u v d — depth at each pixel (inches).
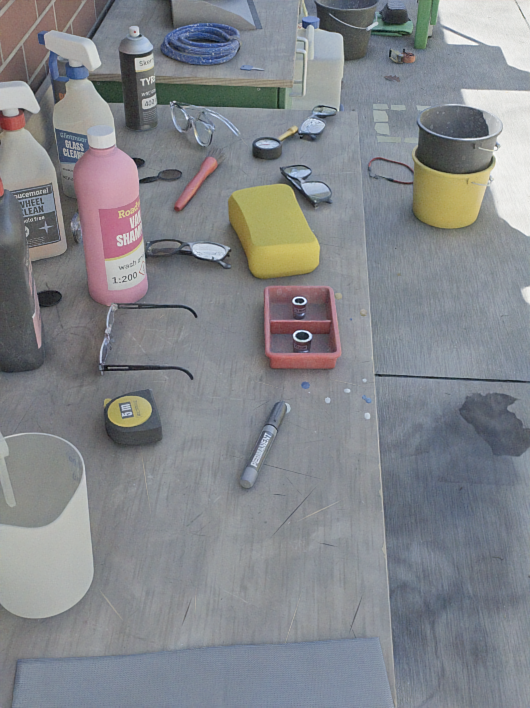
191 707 30.73
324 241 55.12
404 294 109.54
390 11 181.81
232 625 33.41
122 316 48.66
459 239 119.95
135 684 31.36
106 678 31.51
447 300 108.66
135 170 45.65
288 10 85.06
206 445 40.90
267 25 81.63
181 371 45.04
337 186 60.78
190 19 79.90
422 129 115.31
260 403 43.22
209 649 32.46
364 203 127.37
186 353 46.20
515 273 113.58
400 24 182.82
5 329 43.00
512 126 148.60
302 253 50.98
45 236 52.15
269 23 82.07
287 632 33.21
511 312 106.87
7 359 44.14
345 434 41.60
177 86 73.02
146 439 40.44
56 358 45.72
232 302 49.85
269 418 41.45
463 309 107.22
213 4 85.86
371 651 32.50
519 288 110.92
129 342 46.86
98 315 48.70
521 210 126.38
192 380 44.50
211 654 32.30
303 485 39.03
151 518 37.44
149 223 56.53
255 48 76.95
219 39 77.13
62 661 32.01
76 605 34.01
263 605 34.12
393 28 181.83
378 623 33.57
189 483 39.03
